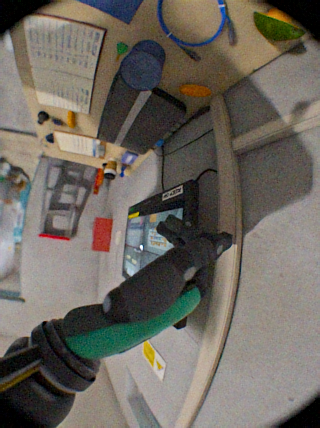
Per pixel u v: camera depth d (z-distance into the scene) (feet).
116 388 1.971
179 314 0.295
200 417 0.393
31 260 3.663
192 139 1.153
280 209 0.492
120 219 2.906
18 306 3.049
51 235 3.892
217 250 0.380
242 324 0.519
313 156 0.350
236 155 0.720
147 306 0.255
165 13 0.288
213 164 0.905
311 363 0.179
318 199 0.340
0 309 2.584
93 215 5.138
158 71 0.527
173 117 1.045
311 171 0.364
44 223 4.075
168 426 0.519
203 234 0.421
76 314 0.243
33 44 0.299
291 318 0.336
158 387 0.861
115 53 0.547
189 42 0.457
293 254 0.410
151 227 1.058
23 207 9.034
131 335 0.231
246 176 0.671
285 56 0.328
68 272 4.386
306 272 0.345
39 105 0.878
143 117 1.073
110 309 0.250
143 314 0.250
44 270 3.891
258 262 0.548
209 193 0.910
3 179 5.643
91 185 5.159
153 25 0.364
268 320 0.418
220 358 0.535
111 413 1.379
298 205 0.418
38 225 3.942
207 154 0.967
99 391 1.984
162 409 0.688
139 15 0.300
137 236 1.276
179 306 0.302
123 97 0.847
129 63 0.476
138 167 2.424
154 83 0.609
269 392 0.234
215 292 0.658
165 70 0.693
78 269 4.612
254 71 0.554
